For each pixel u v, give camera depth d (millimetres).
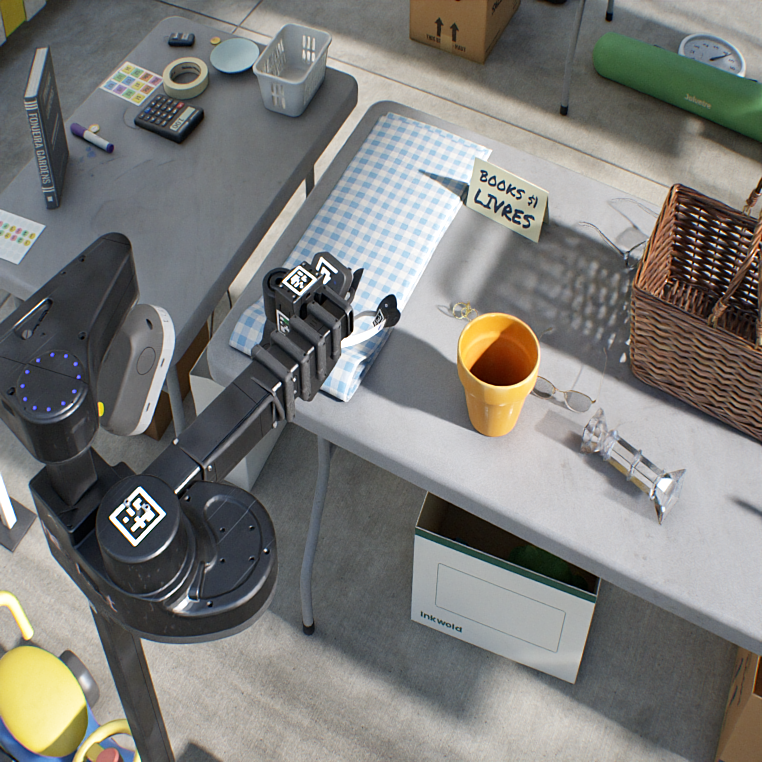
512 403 1647
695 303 1897
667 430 1740
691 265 1894
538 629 2218
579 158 3382
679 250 1902
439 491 1703
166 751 1306
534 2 3958
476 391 1645
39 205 2120
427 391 1792
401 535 2529
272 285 1208
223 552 982
